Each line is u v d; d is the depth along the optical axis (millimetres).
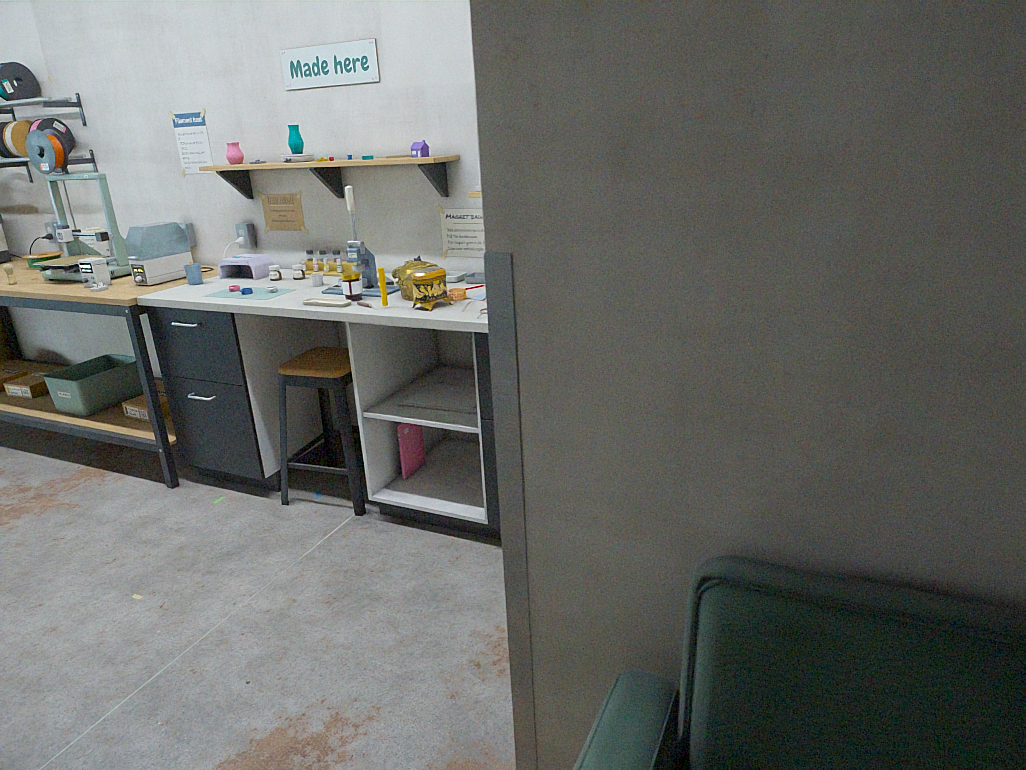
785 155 932
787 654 996
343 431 2848
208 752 1833
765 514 1111
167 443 3197
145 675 2113
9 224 4262
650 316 1085
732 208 982
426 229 3028
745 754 1048
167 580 2568
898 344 949
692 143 976
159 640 2259
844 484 1042
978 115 831
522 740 1520
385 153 2991
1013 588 989
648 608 1266
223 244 3564
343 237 3229
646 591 1256
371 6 2798
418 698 1969
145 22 3309
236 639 2243
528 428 1249
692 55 940
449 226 2973
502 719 1883
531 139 1073
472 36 1059
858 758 974
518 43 1033
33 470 3522
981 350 910
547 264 1129
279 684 2048
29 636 2312
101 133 3674
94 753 1850
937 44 826
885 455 1004
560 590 1340
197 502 3115
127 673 2125
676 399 1111
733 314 1030
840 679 971
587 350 1149
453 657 2114
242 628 2293
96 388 3593
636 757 1049
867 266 934
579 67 1007
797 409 1035
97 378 3589
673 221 1022
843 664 967
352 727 1885
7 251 4127
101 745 1873
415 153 2783
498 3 1026
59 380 3550
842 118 891
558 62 1018
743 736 1045
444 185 2889
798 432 1046
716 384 1075
